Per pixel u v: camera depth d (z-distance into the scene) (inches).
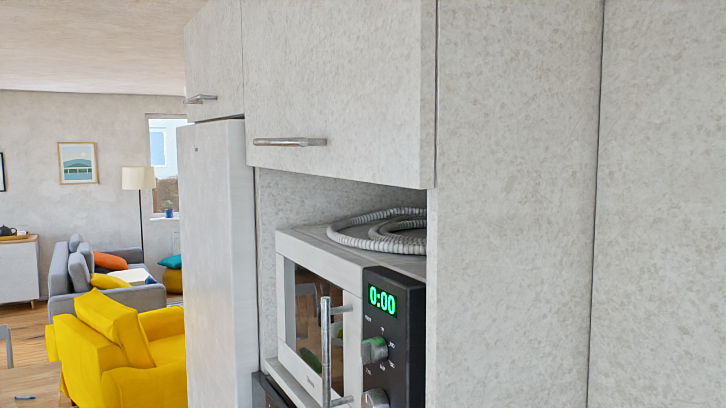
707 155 20.05
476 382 22.40
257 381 41.16
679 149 20.97
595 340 24.97
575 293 24.66
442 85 20.17
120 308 128.59
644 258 22.55
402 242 31.01
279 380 39.20
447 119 20.42
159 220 269.71
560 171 23.46
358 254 30.50
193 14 96.56
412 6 19.90
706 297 20.39
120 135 258.81
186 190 56.57
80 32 111.81
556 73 22.78
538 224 23.16
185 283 60.61
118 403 112.10
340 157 26.10
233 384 42.85
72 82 205.57
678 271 21.29
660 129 21.60
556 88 22.87
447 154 20.58
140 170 250.31
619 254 23.59
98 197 257.02
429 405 21.88
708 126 19.96
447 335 21.44
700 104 20.17
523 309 23.24
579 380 25.38
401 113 21.00
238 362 42.32
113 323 121.44
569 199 23.89
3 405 90.39
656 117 21.72
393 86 21.40
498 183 21.90
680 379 21.47
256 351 42.93
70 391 140.51
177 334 164.01
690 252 20.82
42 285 249.77
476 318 22.06
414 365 24.28
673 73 21.00
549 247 23.60
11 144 238.85
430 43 19.81
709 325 20.35
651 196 22.11
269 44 34.41
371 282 26.63
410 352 24.11
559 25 22.60
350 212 44.64
